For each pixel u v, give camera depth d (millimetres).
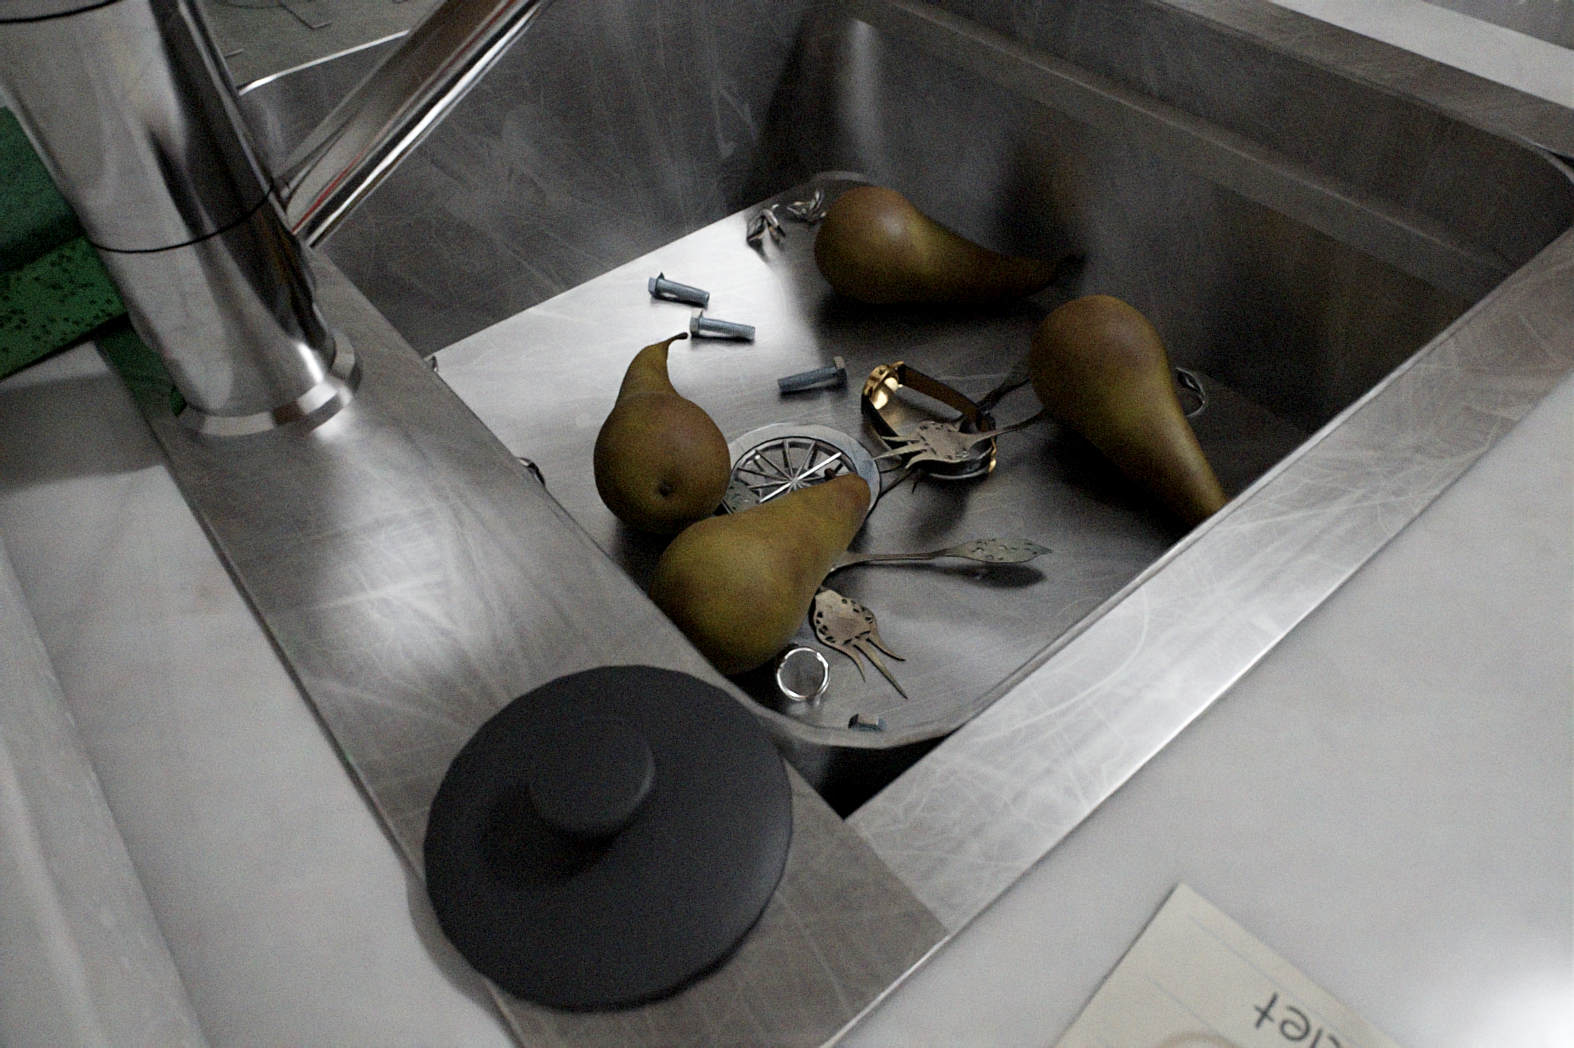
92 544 274
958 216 643
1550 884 201
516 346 589
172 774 227
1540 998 187
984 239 635
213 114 241
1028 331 583
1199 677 232
